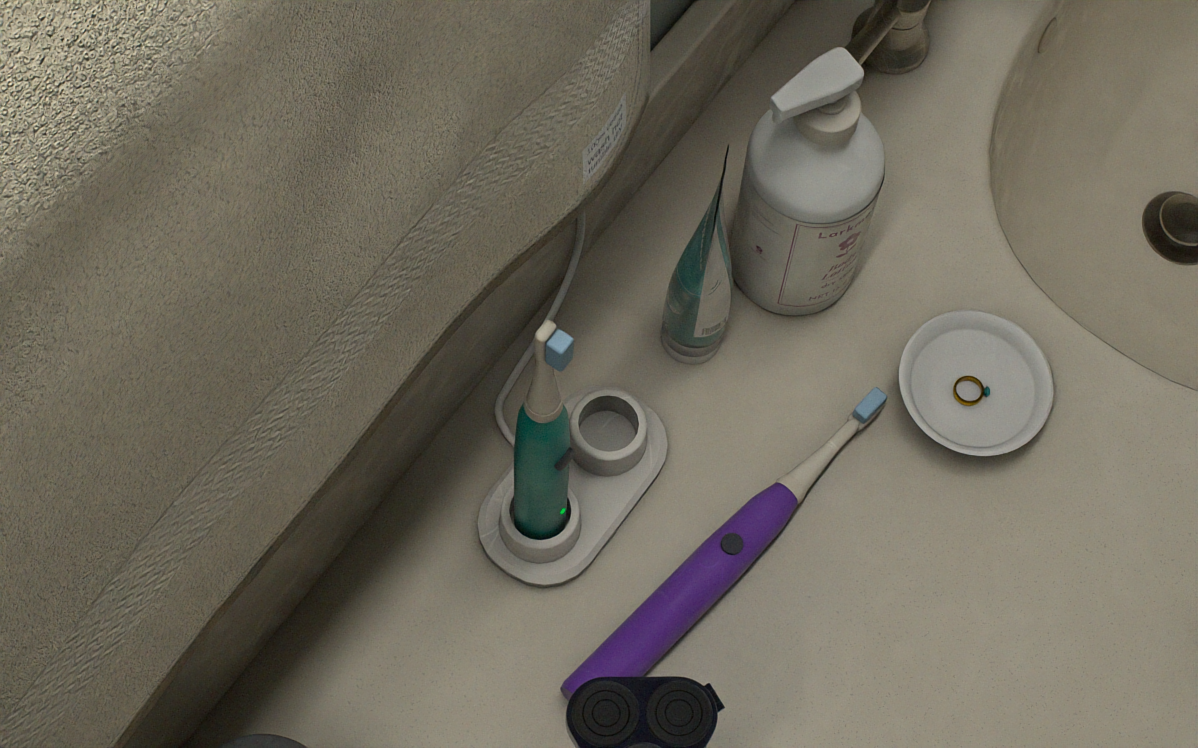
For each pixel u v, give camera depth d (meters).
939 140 1.102
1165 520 1.004
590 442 1.001
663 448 1.003
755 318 1.048
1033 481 1.012
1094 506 1.007
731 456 1.013
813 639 0.971
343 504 0.935
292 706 0.948
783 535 0.995
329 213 0.526
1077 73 1.263
